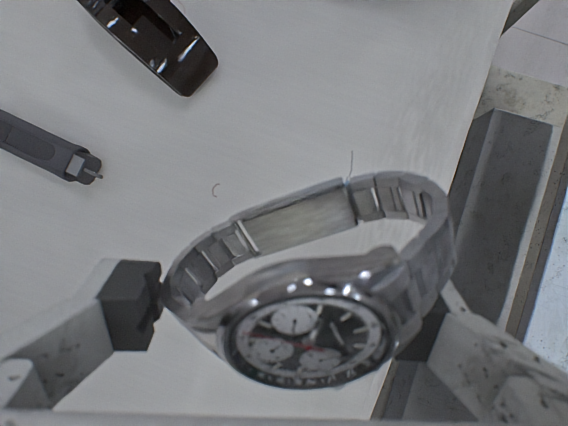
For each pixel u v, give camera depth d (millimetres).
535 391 64
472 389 80
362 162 257
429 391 759
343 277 61
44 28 268
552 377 67
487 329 78
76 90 265
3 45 268
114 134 262
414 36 261
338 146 258
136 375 253
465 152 862
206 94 263
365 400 249
